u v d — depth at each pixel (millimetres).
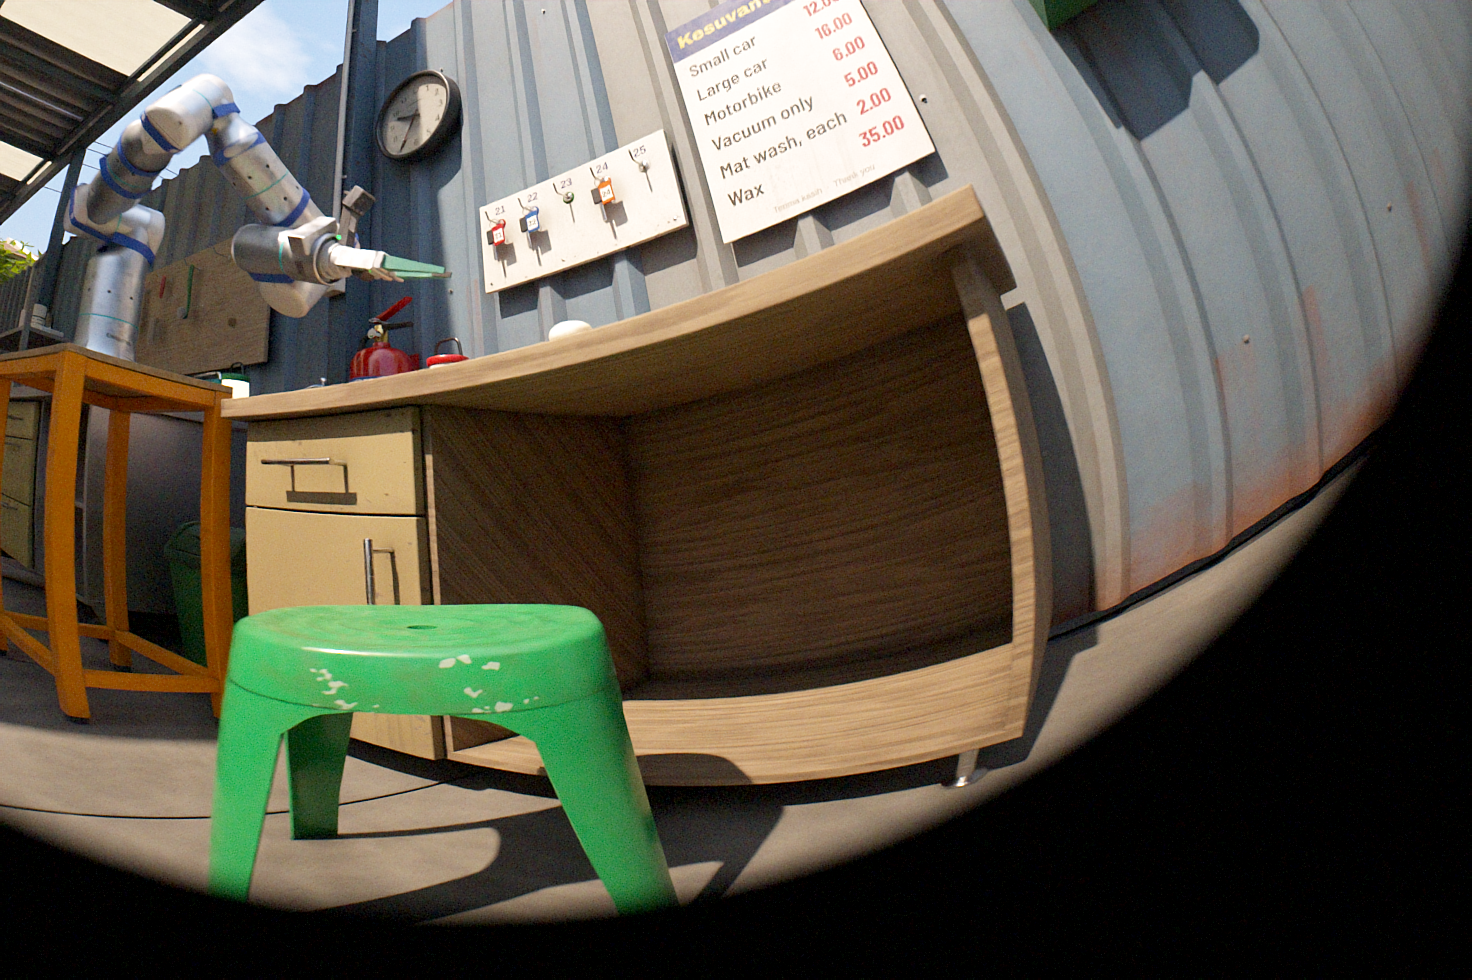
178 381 1024
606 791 157
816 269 566
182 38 3742
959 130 1035
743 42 1441
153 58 3862
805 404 888
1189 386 460
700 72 1478
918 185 1028
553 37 1907
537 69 1881
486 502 770
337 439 858
